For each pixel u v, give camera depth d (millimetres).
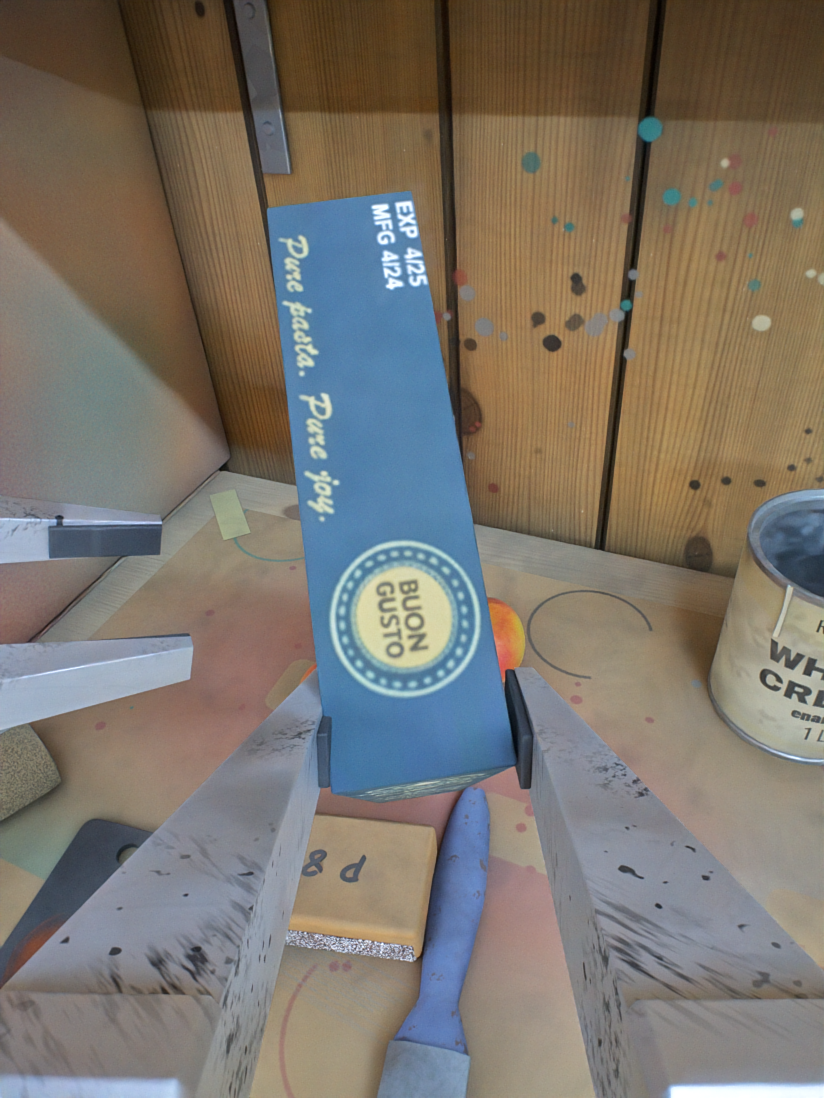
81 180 539
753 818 440
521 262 537
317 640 151
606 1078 81
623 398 569
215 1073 68
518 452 635
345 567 155
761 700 455
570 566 619
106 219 567
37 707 182
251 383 707
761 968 78
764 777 460
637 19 424
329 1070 356
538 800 132
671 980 77
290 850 113
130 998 70
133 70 559
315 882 397
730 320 504
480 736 145
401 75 492
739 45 414
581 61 448
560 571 615
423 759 144
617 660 539
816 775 459
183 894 90
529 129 482
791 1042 65
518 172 501
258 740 132
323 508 159
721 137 444
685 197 471
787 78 414
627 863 97
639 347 541
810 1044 65
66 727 523
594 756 127
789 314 487
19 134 488
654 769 470
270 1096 349
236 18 506
